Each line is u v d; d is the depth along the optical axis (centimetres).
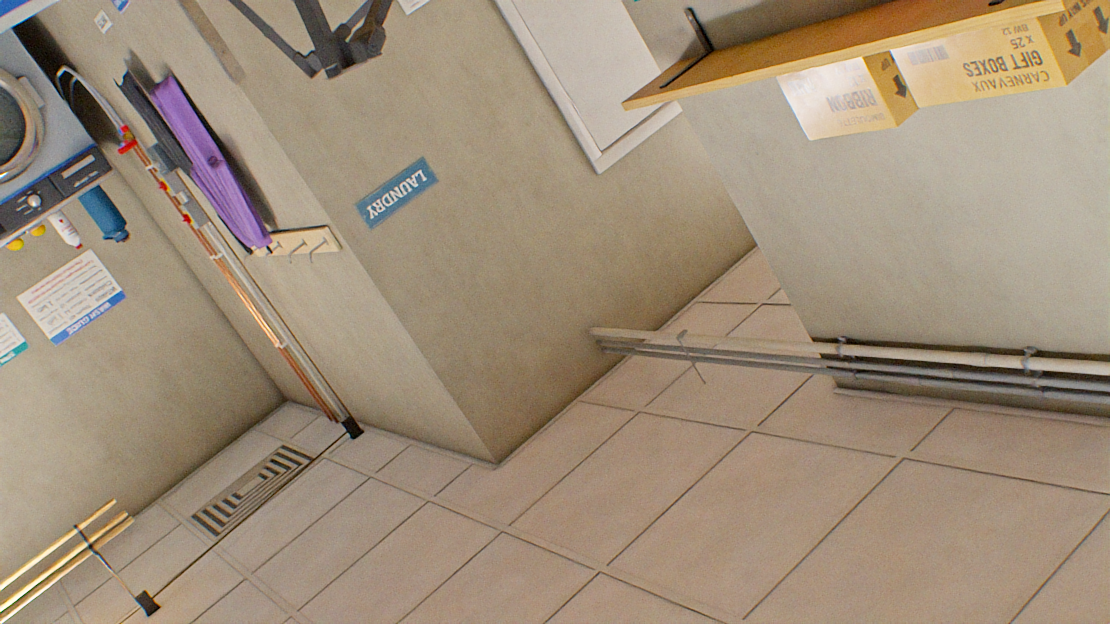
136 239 630.8
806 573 285.1
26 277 607.6
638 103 298.6
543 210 440.6
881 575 269.8
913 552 270.6
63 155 543.4
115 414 629.3
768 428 352.8
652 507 351.0
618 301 456.3
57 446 617.1
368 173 410.0
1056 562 243.1
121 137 570.6
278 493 542.2
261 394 663.6
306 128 399.8
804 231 316.2
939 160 262.7
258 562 483.7
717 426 372.2
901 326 310.2
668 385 416.2
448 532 411.5
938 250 281.2
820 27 258.3
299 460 564.5
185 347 644.2
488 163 430.0
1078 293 256.2
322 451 543.9
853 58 232.7
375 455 517.4
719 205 475.5
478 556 384.1
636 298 459.9
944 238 277.1
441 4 419.7
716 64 282.7
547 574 350.6
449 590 374.9
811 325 341.6
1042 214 249.9
